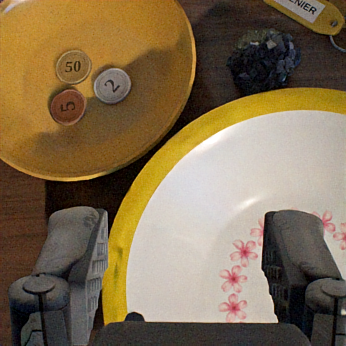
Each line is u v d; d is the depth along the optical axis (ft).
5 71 1.679
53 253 0.528
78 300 0.497
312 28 1.623
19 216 1.629
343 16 1.632
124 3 1.675
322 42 1.627
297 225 0.567
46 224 1.614
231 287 1.492
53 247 0.538
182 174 1.455
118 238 1.414
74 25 1.716
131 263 1.411
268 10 1.670
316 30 1.620
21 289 0.476
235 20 1.676
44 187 1.638
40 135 1.650
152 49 1.664
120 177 1.616
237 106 1.449
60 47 1.707
